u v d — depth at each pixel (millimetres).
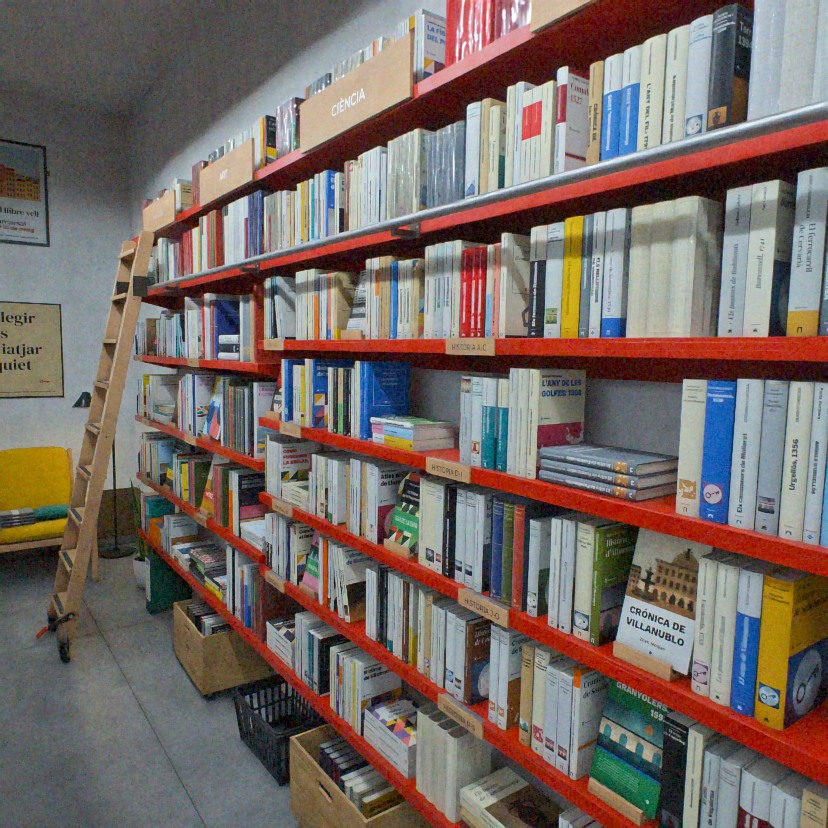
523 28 1321
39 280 4944
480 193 1481
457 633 1613
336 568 2110
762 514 994
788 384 961
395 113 1819
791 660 988
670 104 1090
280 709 2878
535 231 1346
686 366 1349
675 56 1079
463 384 1561
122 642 3658
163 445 3853
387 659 1850
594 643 1269
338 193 1996
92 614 4031
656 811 1207
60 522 4506
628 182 1137
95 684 3200
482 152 1469
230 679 3094
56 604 3588
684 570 1170
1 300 4813
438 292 1615
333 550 2122
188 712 2970
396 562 1790
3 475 4681
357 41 2355
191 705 3029
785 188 966
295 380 2309
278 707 2874
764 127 877
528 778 1805
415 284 1699
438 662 1683
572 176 1144
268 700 3084
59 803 2366
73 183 5017
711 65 1029
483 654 1606
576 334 1277
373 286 1863
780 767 1052
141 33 3814
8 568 4827
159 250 3655
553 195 1276
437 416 2068
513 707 1506
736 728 1021
